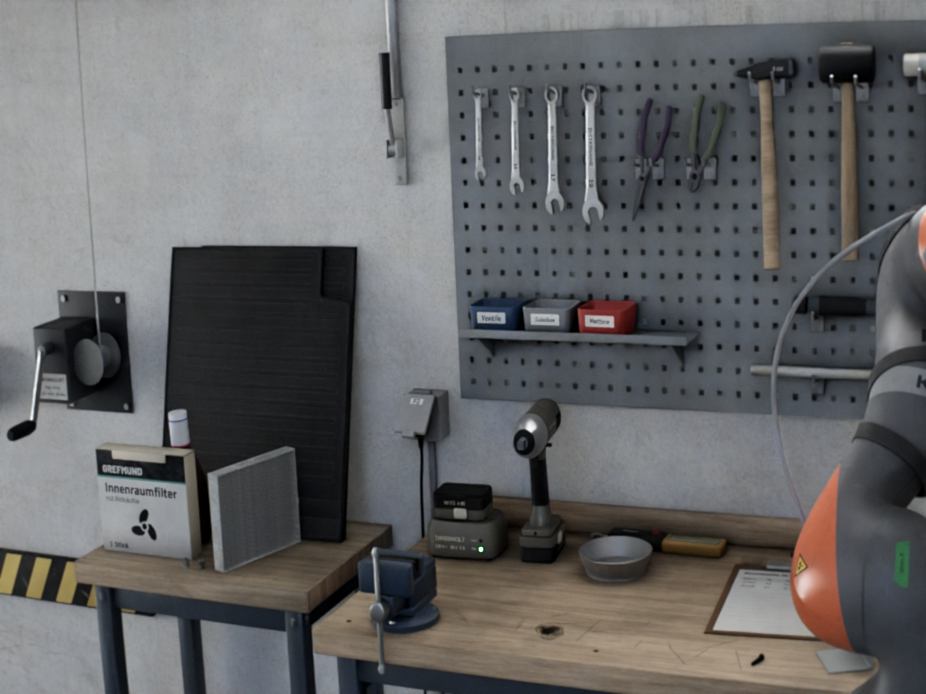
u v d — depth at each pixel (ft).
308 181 11.110
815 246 9.653
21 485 12.681
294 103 11.056
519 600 9.517
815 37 9.442
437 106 10.607
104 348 11.891
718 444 10.172
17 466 12.666
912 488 7.041
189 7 11.287
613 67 10.007
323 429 11.004
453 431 10.955
